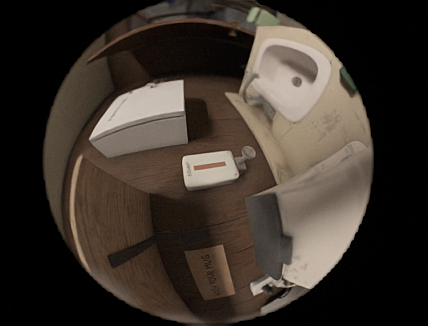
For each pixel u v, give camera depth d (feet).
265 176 0.936
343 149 0.191
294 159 0.876
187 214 0.702
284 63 0.659
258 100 1.204
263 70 0.959
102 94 1.607
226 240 0.614
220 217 0.714
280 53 0.511
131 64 1.762
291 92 0.884
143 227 0.466
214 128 1.192
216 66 3.102
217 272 0.434
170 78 2.361
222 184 0.776
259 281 0.294
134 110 0.657
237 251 0.558
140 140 0.799
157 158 0.915
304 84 0.582
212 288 0.310
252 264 0.469
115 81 2.007
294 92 0.830
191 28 0.652
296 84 0.718
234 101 1.535
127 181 0.751
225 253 0.549
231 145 1.085
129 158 0.873
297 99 0.832
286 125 0.910
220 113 1.377
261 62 0.829
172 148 0.989
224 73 3.280
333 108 0.220
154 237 0.529
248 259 0.506
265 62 0.809
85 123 1.156
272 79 1.058
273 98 0.953
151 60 2.069
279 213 0.271
